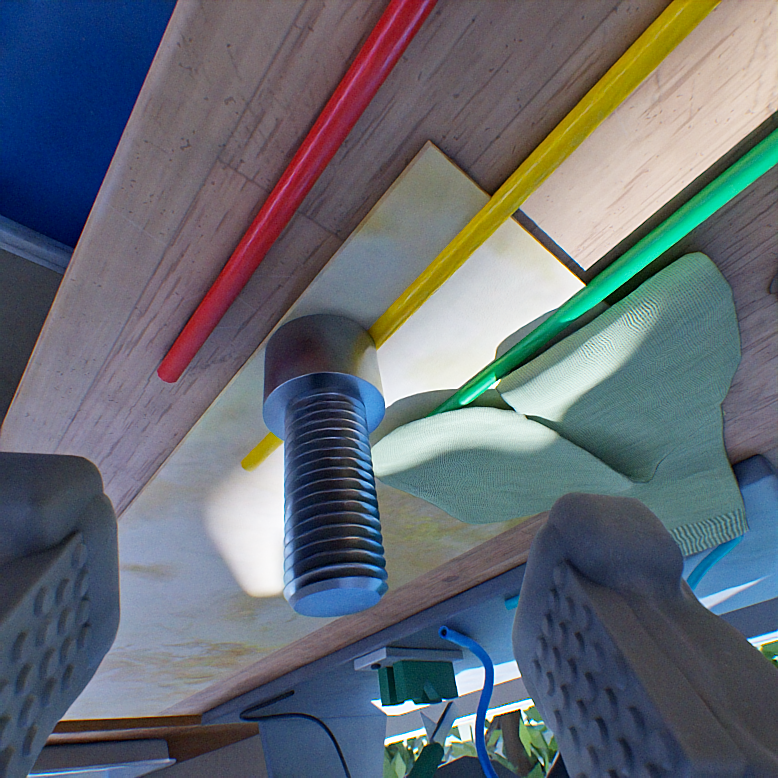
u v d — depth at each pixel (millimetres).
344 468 97
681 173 109
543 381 137
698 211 111
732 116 100
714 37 88
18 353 1036
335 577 84
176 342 122
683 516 238
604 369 137
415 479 189
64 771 545
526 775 3398
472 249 110
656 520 68
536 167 97
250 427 154
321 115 86
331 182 99
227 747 828
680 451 205
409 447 165
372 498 98
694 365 155
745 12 86
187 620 287
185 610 274
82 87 821
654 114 98
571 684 61
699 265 121
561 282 125
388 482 188
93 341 122
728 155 107
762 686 51
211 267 111
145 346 126
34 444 150
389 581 283
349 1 77
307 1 77
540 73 89
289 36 80
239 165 94
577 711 58
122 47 788
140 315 118
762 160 103
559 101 93
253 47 80
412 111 91
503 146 99
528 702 696
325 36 80
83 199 963
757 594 407
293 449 102
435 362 142
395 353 137
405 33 77
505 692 704
